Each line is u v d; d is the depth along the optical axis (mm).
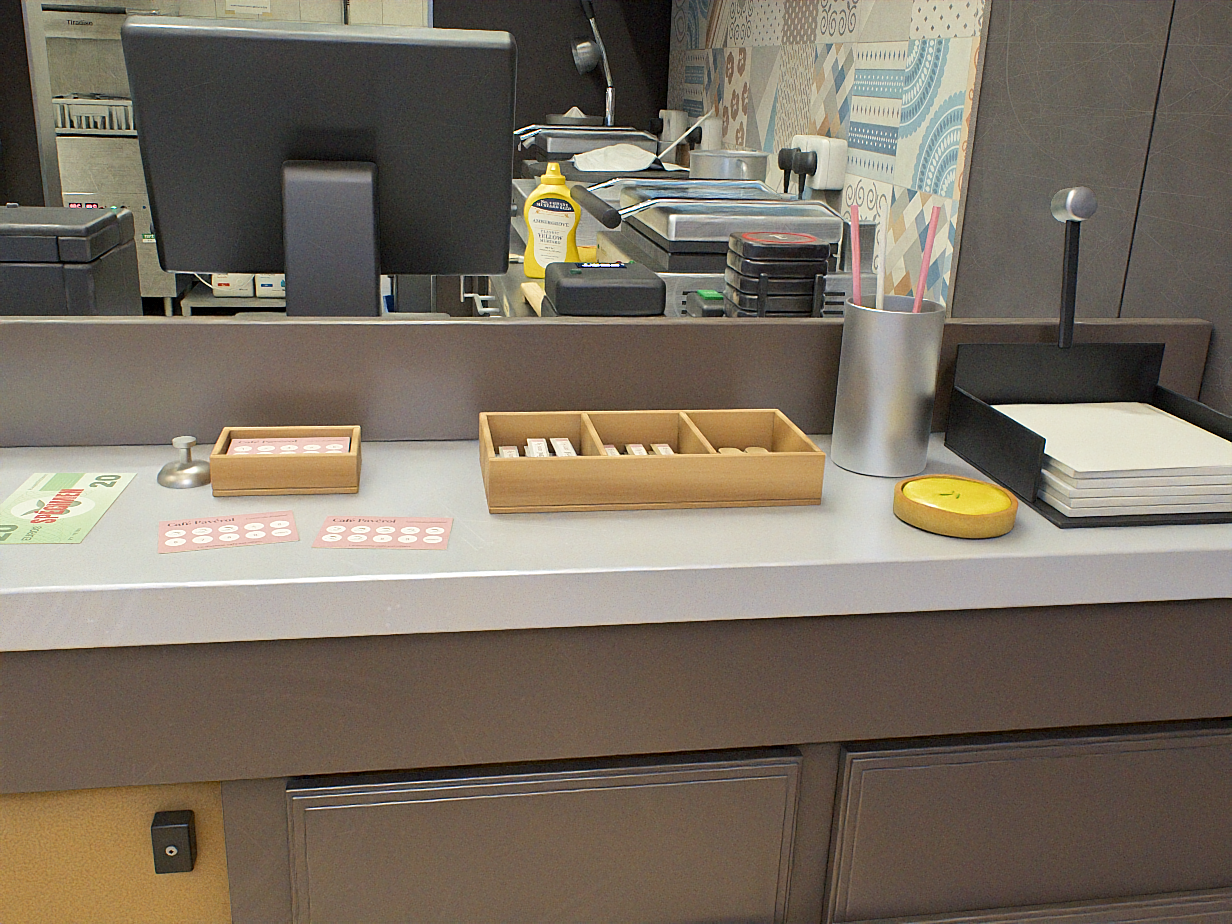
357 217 1117
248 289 5645
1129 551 785
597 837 833
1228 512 850
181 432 915
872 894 893
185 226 1166
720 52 2629
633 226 1767
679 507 824
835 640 793
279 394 919
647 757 839
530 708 770
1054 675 834
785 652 789
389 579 701
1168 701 859
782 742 812
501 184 1188
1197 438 903
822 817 885
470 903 833
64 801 809
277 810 804
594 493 810
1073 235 959
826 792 878
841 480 898
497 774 811
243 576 692
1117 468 824
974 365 970
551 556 737
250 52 1070
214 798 828
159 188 1138
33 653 700
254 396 916
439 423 948
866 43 1795
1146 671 846
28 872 822
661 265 1547
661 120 3042
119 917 845
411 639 739
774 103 2250
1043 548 781
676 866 853
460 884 826
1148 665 845
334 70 1092
